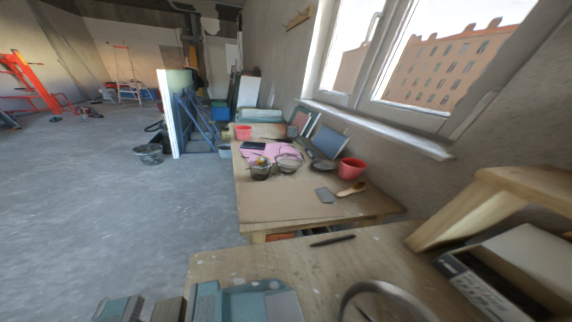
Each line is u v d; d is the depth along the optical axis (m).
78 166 1.930
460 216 0.317
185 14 5.149
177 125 2.110
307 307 0.293
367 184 0.758
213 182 1.854
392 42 0.736
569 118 0.322
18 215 1.290
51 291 0.890
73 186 1.625
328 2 1.096
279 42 1.886
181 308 0.209
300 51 1.400
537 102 0.353
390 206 0.634
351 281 0.337
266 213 0.551
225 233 1.287
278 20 1.861
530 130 0.364
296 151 1.018
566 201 0.208
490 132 0.420
